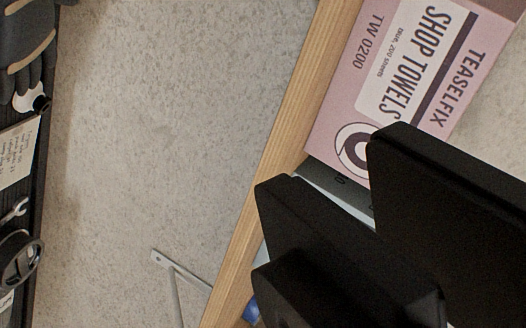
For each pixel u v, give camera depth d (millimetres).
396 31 556
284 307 103
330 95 623
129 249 1137
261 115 859
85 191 1115
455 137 745
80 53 960
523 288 99
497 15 509
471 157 109
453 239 110
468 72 545
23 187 1035
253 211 659
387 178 121
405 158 114
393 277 89
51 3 768
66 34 955
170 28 860
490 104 707
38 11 745
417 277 88
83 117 1025
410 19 545
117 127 1000
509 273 100
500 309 106
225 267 721
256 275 110
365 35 572
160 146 976
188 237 1048
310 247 104
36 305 1383
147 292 1173
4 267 1017
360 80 598
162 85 915
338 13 512
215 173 950
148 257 1122
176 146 961
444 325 91
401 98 588
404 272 89
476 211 101
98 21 913
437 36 541
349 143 642
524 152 715
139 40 895
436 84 564
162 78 909
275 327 112
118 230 1125
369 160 124
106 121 1005
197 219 1017
